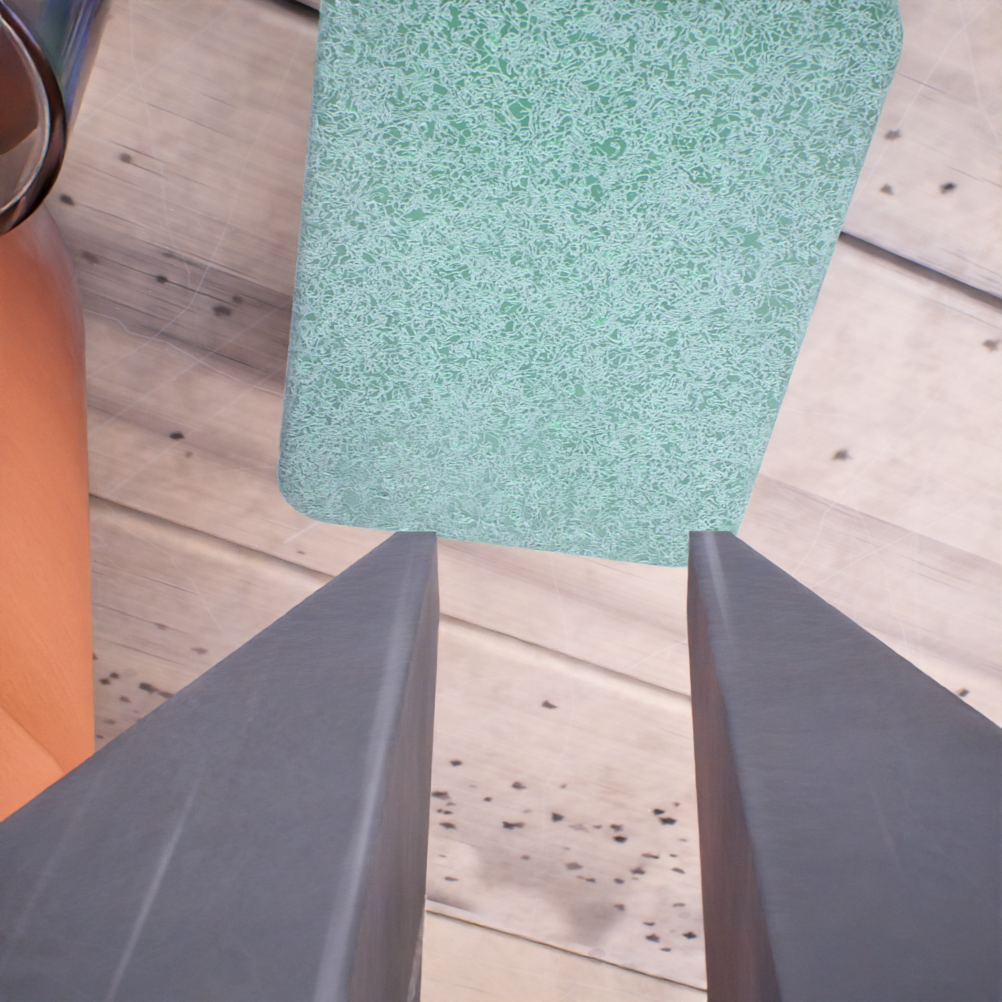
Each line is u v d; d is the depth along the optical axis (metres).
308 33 0.258
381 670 0.099
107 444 0.313
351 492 0.271
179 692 0.097
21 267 0.258
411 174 0.233
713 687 0.101
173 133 0.270
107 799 0.085
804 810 0.084
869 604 0.333
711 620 0.105
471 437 0.263
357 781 0.087
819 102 0.223
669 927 0.405
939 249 0.279
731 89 0.223
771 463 0.310
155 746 0.091
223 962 0.072
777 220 0.235
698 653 0.112
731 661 0.100
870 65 0.220
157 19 0.257
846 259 0.281
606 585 0.332
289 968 0.072
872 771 0.087
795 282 0.242
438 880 0.396
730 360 0.252
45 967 0.072
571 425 0.261
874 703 0.094
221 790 0.086
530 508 0.272
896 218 0.275
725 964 0.094
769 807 0.084
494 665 0.348
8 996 0.070
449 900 0.401
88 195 0.278
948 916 0.075
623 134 0.228
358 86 0.224
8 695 0.204
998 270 0.281
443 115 0.227
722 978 0.096
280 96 0.265
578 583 0.332
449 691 0.353
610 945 0.411
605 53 0.220
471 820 0.381
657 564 0.280
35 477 0.235
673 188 0.233
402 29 0.219
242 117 0.268
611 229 0.237
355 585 0.111
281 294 0.290
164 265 0.287
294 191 0.276
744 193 0.233
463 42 0.220
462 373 0.255
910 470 0.310
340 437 0.264
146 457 0.315
